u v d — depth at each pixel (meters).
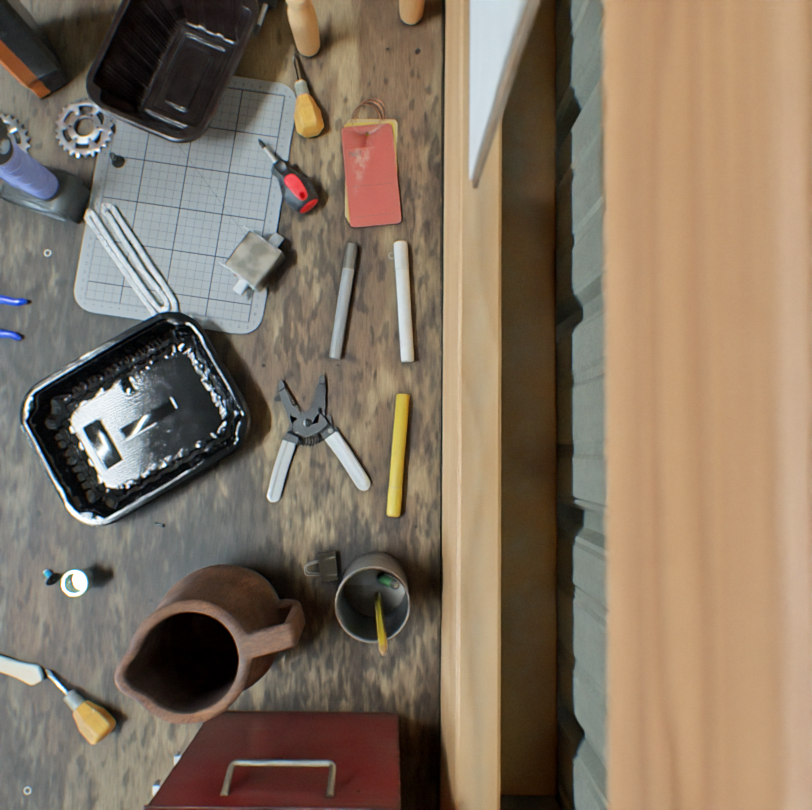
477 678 0.593
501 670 0.801
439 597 0.785
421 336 0.801
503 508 0.811
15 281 0.803
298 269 0.805
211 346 0.762
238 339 0.800
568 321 0.848
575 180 0.749
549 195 0.831
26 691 0.778
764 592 0.105
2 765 0.774
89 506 0.772
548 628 0.803
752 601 0.109
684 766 0.133
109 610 0.783
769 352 0.105
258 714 0.767
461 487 0.602
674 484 0.139
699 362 0.129
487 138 0.384
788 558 0.100
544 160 0.833
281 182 0.785
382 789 0.601
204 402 0.796
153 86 0.811
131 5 0.756
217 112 0.811
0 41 0.708
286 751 0.674
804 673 0.098
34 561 0.786
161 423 0.794
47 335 0.800
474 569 0.598
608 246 0.184
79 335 0.800
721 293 0.120
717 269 0.122
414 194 0.810
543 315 0.823
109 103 0.762
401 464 0.780
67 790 0.773
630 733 0.163
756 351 0.109
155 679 0.639
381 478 0.792
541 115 0.836
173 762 0.774
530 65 0.839
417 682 0.780
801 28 0.102
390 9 0.822
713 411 0.123
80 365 0.763
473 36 0.441
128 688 0.603
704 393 0.126
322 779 0.618
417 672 0.780
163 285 0.793
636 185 0.163
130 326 0.801
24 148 0.807
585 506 0.714
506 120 0.836
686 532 0.134
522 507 0.811
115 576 0.785
